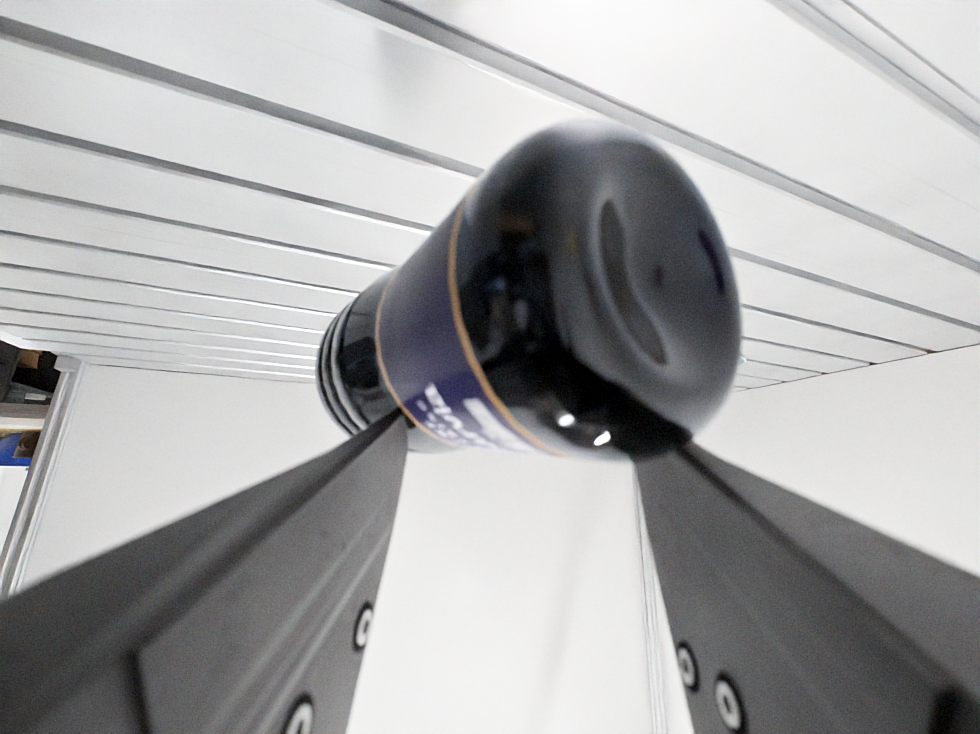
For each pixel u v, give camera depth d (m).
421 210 0.235
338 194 0.222
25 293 0.352
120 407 0.581
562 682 0.726
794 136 0.181
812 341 0.450
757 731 0.052
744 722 0.054
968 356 0.458
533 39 0.142
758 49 0.145
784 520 0.051
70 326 0.430
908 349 0.474
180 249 0.279
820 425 0.587
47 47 0.148
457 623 0.683
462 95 0.164
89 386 0.574
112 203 0.232
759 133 0.180
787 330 0.418
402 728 0.615
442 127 0.179
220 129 0.181
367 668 0.617
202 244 0.273
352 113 0.172
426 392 0.080
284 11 0.135
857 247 0.267
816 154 0.191
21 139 0.188
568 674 0.734
